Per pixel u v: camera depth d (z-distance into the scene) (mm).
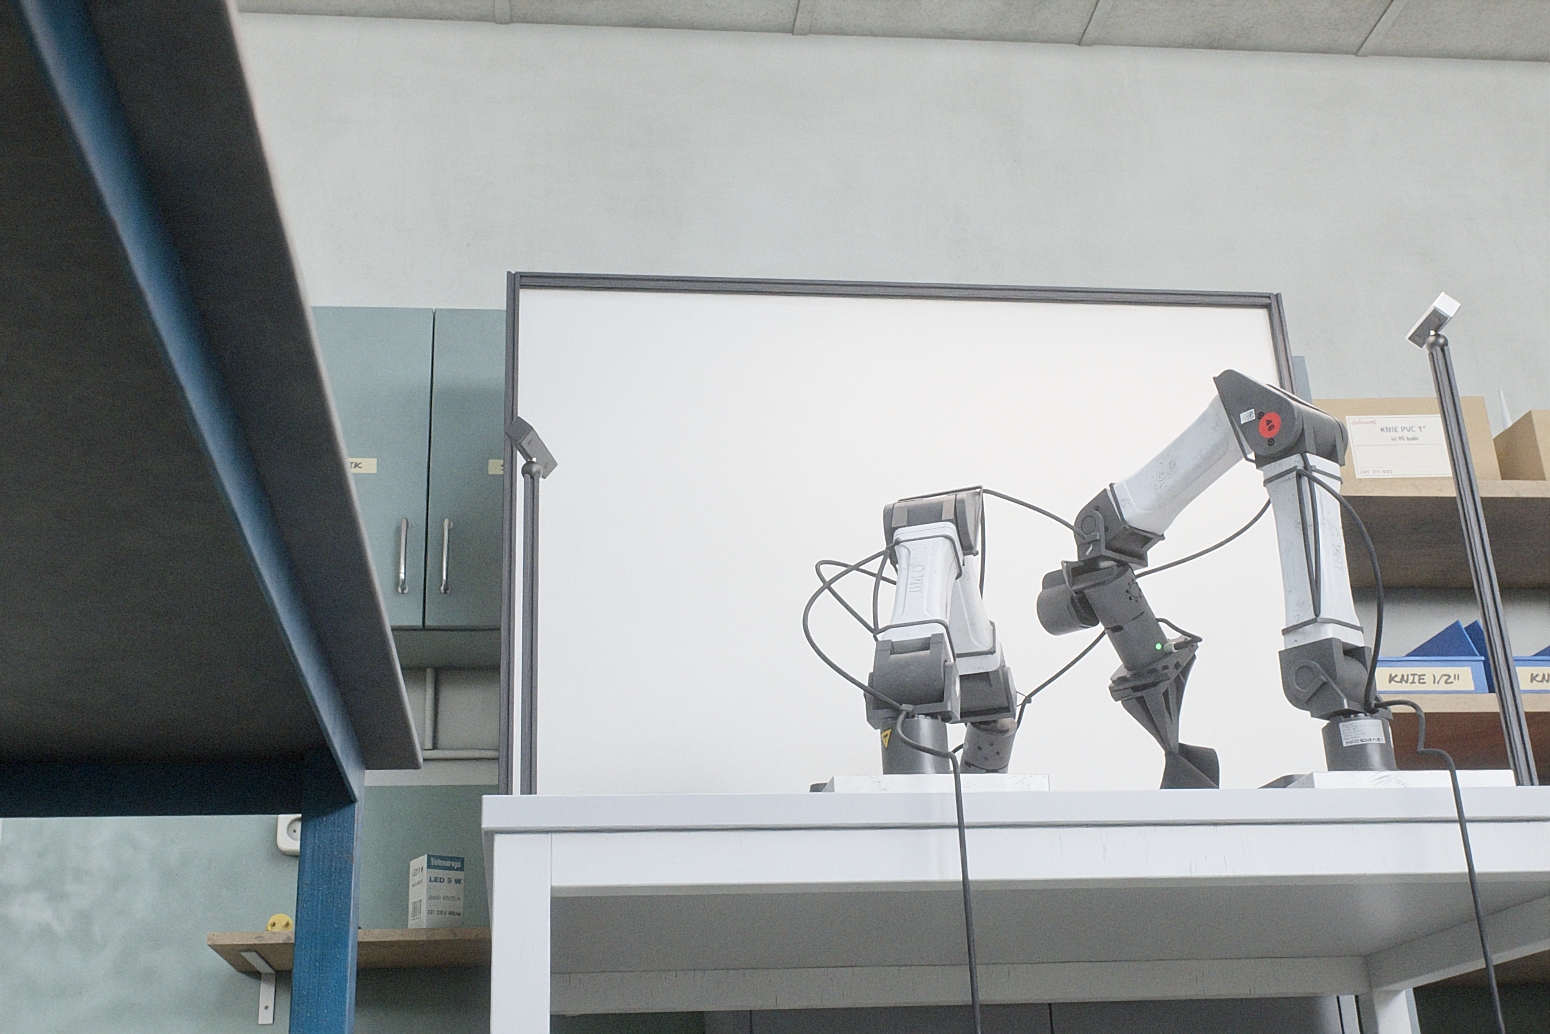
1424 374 3480
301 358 725
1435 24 3672
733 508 2605
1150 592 2635
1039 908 1942
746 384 2684
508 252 3360
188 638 1050
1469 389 3478
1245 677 2602
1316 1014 2531
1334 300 3522
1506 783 1599
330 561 941
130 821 2889
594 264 3370
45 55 473
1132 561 1983
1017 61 3657
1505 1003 3025
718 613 2541
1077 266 3486
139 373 732
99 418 770
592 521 2570
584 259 3372
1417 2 3602
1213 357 2801
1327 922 2116
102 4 515
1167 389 2769
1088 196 3551
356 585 976
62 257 645
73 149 513
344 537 910
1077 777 2514
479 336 3031
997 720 2073
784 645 2535
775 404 2677
